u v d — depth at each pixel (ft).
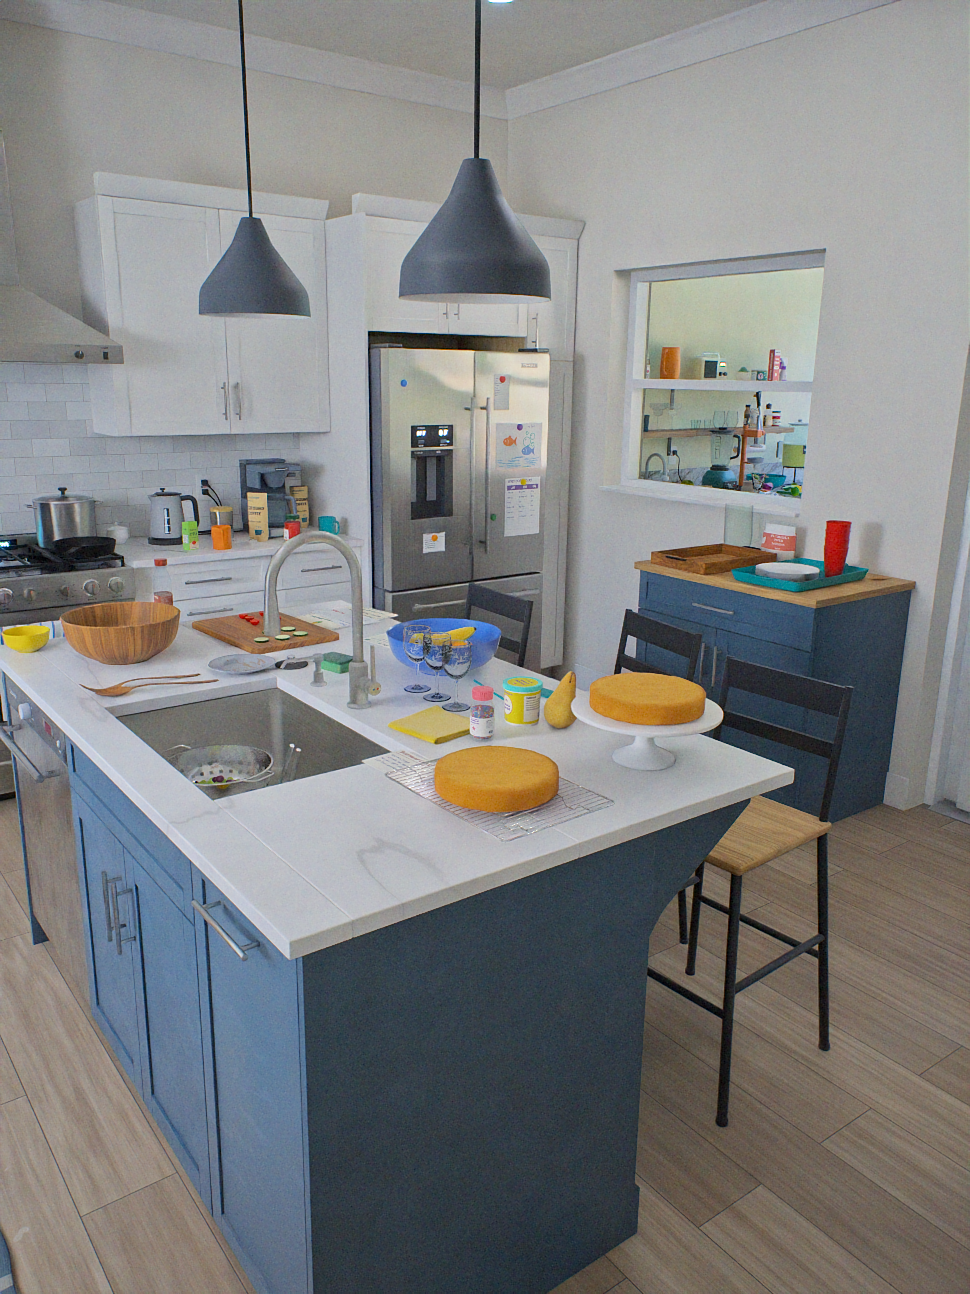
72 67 13.581
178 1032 6.511
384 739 7.154
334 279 14.972
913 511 12.693
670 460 21.827
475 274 5.667
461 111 17.091
